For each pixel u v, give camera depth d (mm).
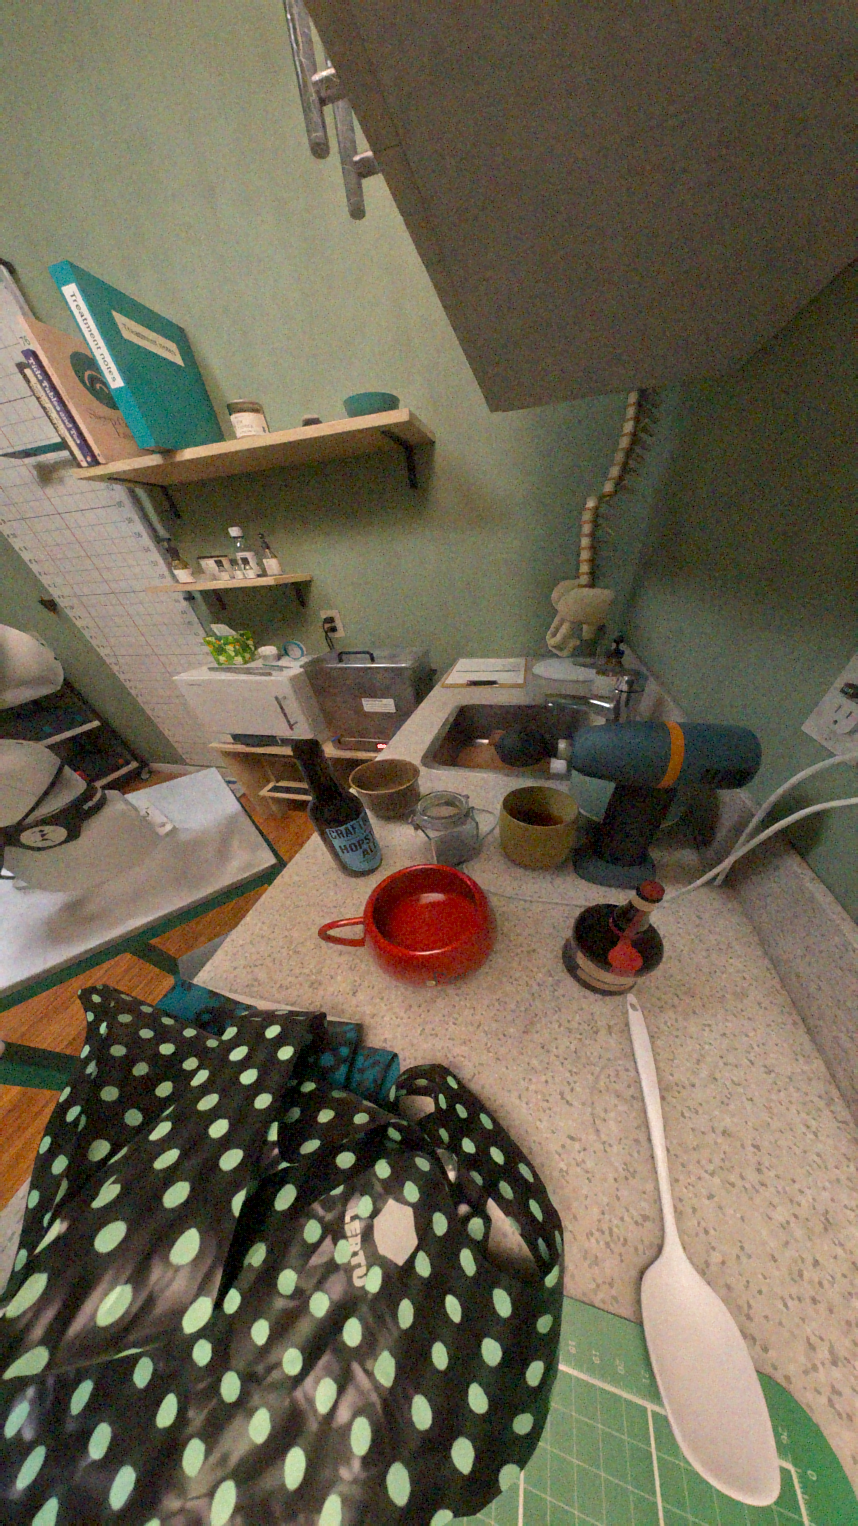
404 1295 172
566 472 881
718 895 368
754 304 356
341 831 357
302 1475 145
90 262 808
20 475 1162
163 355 811
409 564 1105
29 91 673
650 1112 224
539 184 221
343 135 233
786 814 326
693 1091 240
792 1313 170
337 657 1121
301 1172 171
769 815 349
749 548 430
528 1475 143
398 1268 178
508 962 323
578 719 763
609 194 231
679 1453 144
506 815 373
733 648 444
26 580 1460
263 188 692
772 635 371
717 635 488
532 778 578
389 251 711
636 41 161
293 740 1314
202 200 717
